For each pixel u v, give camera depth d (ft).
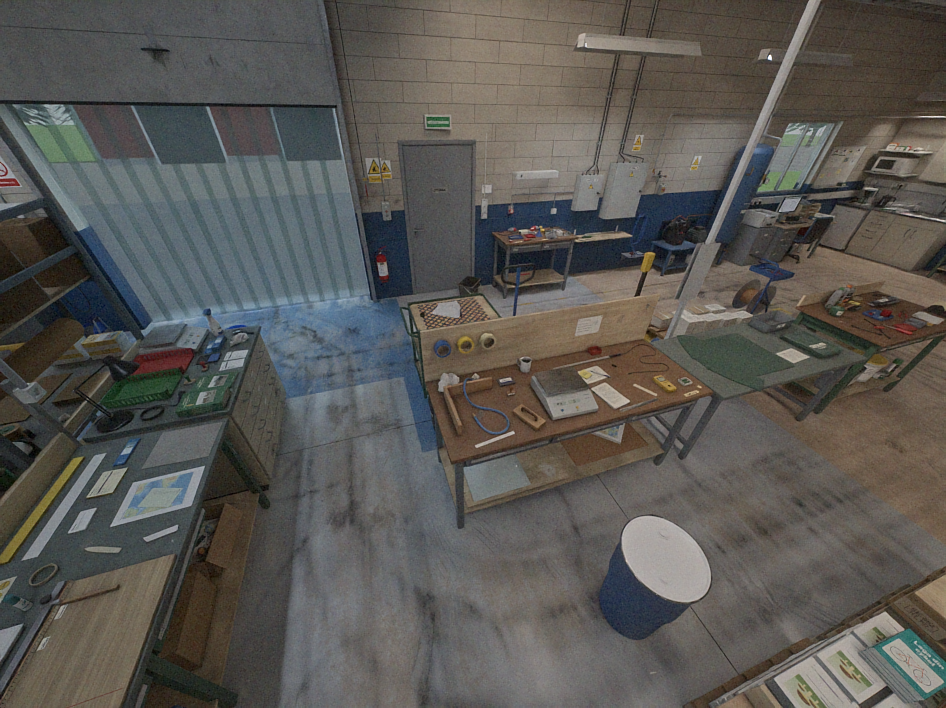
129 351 8.186
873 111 20.378
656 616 5.283
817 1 6.071
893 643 4.223
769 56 13.407
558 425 6.740
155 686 5.197
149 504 5.242
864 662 4.291
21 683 3.576
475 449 6.242
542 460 8.567
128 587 4.299
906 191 22.027
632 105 15.710
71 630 3.941
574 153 16.251
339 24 11.042
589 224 18.768
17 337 12.341
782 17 15.624
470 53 12.849
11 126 10.523
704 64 15.749
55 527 4.948
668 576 5.108
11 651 3.822
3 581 4.381
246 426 7.647
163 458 5.926
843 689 4.125
